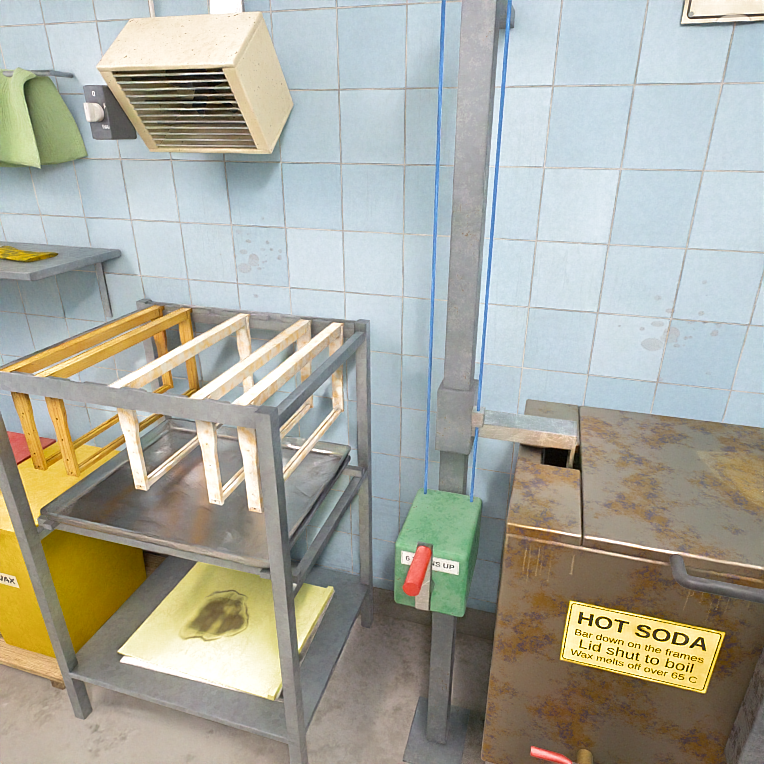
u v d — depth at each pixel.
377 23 1.162
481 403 1.430
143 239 1.523
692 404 1.283
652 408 1.312
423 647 1.706
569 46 1.084
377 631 1.760
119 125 1.172
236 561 1.140
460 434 1.056
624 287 1.226
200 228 1.461
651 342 1.255
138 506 1.313
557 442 1.011
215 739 1.446
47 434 1.936
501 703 1.025
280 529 1.020
